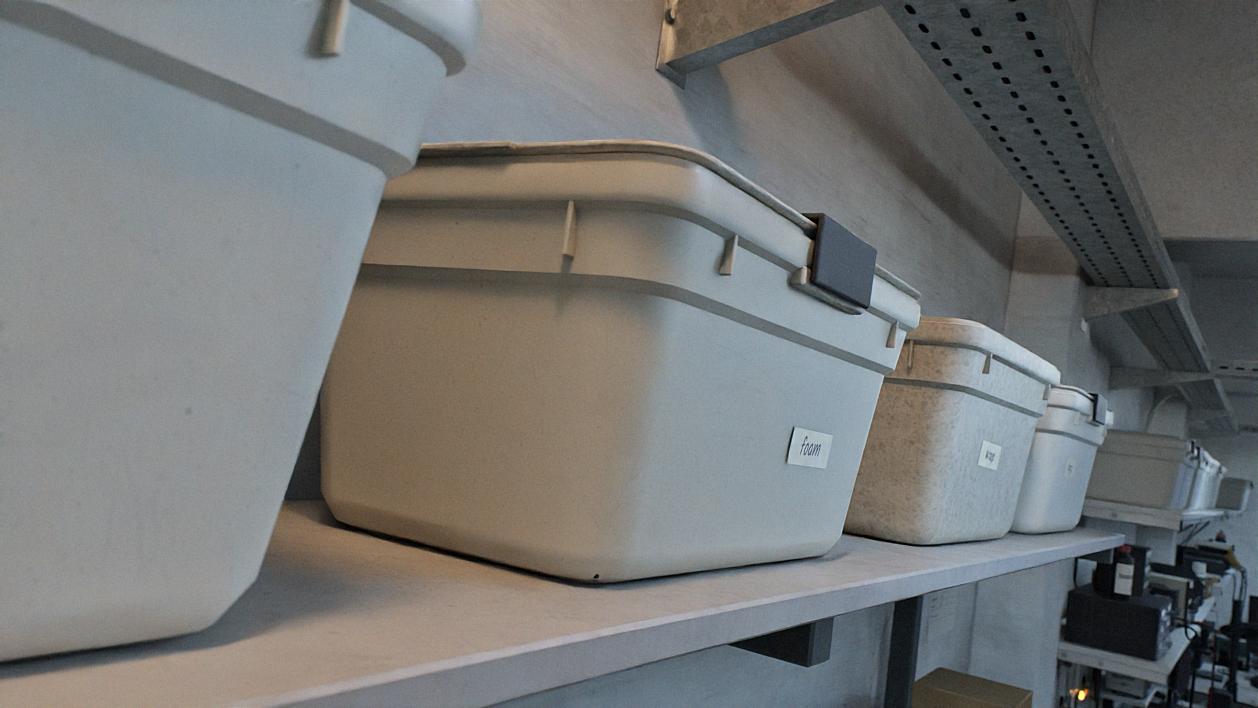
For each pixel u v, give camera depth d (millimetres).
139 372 238
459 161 459
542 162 433
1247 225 2166
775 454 552
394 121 280
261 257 259
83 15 209
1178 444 2748
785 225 483
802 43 1318
